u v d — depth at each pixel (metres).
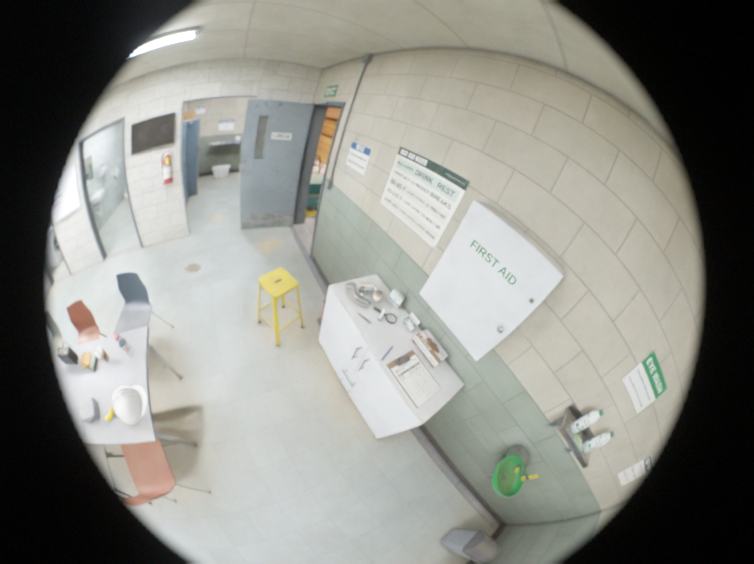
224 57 0.887
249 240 2.771
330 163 2.013
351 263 2.031
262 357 1.687
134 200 1.299
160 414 0.815
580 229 0.535
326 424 1.458
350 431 1.474
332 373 1.834
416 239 1.314
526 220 0.739
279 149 2.334
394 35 0.674
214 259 2.265
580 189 0.486
